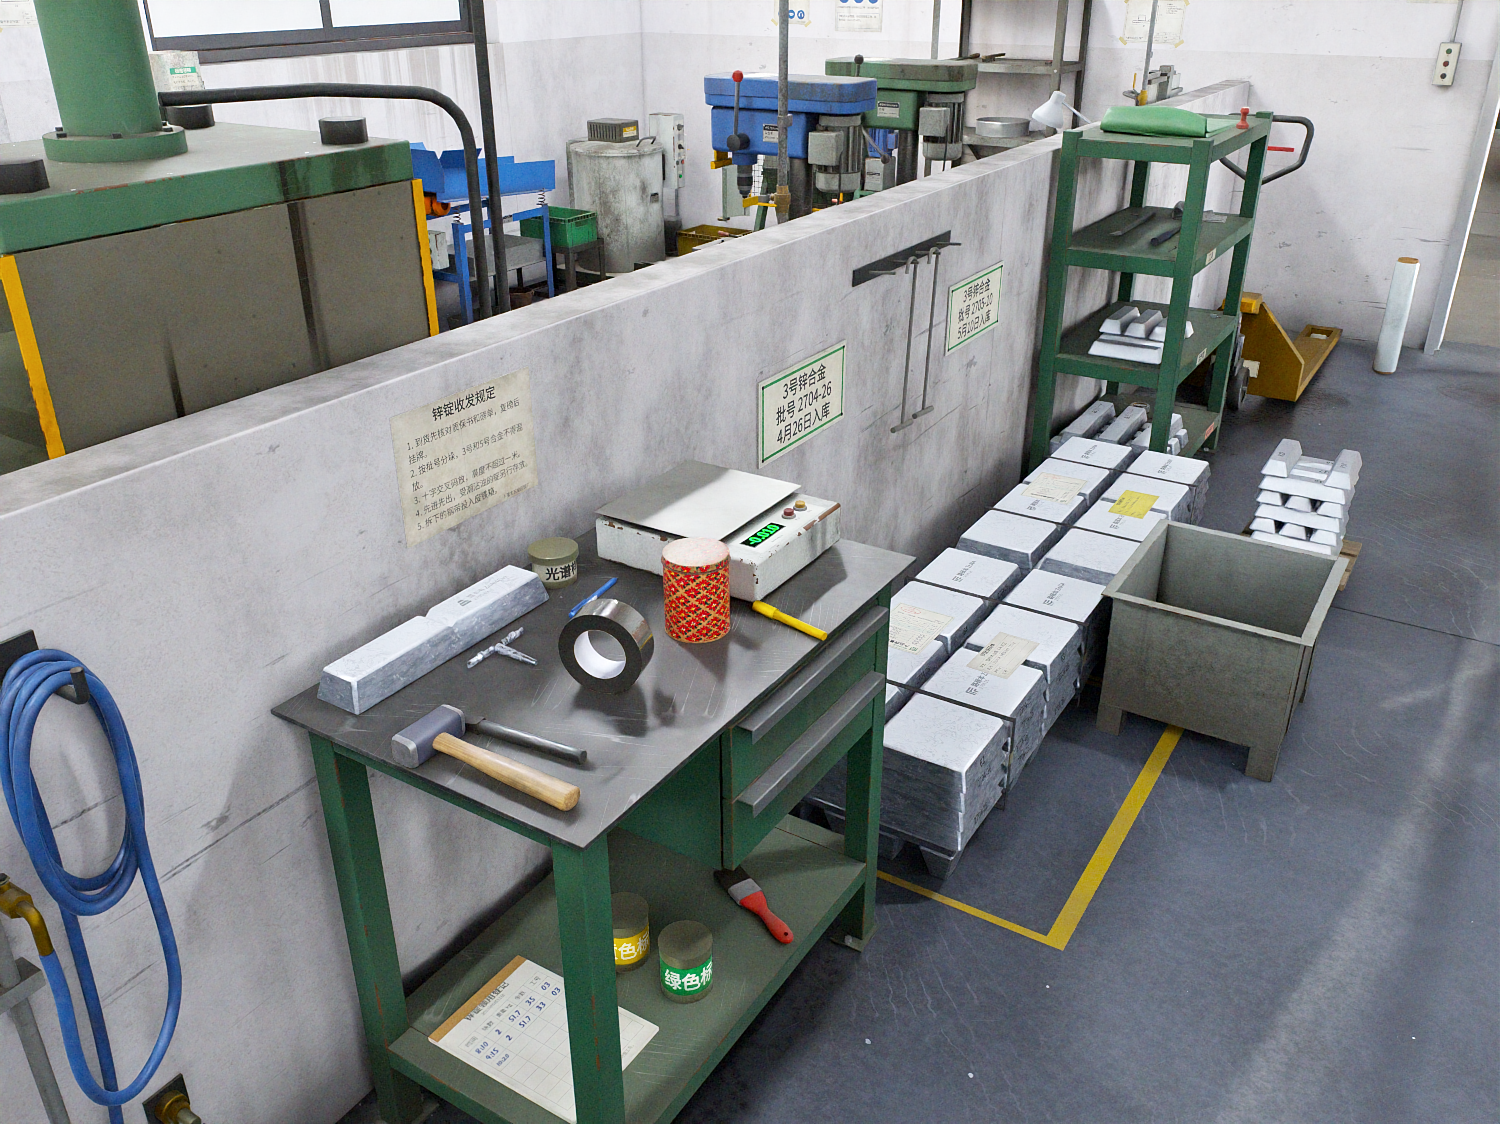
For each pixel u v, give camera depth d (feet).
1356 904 8.251
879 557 6.925
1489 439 16.192
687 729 5.384
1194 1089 6.906
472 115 22.088
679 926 6.703
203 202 5.480
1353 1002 7.478
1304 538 12.013
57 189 5.029
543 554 6.536
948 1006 7.456
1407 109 18.834
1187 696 9.573
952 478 12.469
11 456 15.696
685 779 5.981
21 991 4.757
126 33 5.657
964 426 12.422
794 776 6.197
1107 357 13.510
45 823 4.739
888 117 12.379
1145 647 9.610
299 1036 6.313
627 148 22.735
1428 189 19.073
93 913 4.787
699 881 7.501
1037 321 13.598
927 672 9.194
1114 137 12.627
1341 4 18.790
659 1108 6.021
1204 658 9.379
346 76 19.637
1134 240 13.403
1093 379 16.023
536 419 6.788
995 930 8.038
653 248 23.704
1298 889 8.385
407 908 6.804
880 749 7.403
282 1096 6.307
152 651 5.068
